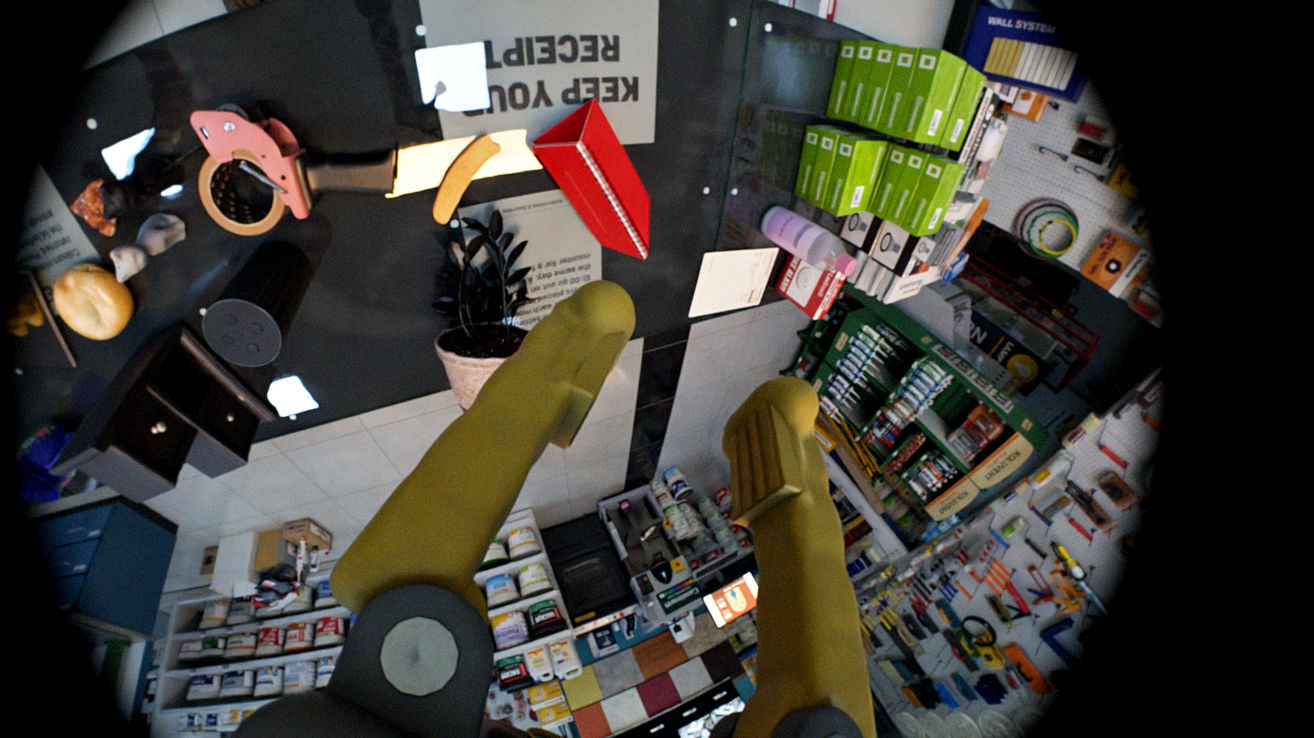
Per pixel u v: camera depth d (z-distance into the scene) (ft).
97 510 4.195
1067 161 3.089
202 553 6.799
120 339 1.101
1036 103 1.819
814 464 0.279
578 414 0.260
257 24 0.742
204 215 1.034
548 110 1.342
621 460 10.685
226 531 6.631
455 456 0.184
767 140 1.768
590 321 0.301
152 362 0.988
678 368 8.656
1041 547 4.338
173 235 0.947
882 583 8.634
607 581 12.238
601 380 0.261
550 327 0.292
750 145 1.760
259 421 1.618
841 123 1.827
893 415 7.471
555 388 0.244
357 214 1.329
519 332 1.866
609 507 11.901
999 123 1.849
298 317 1.491
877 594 8.149
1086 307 8.525
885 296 2.553
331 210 1.271
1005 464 5.027
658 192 1.787
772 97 1.593
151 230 0.846
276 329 1.014
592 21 1.141
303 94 0.957
